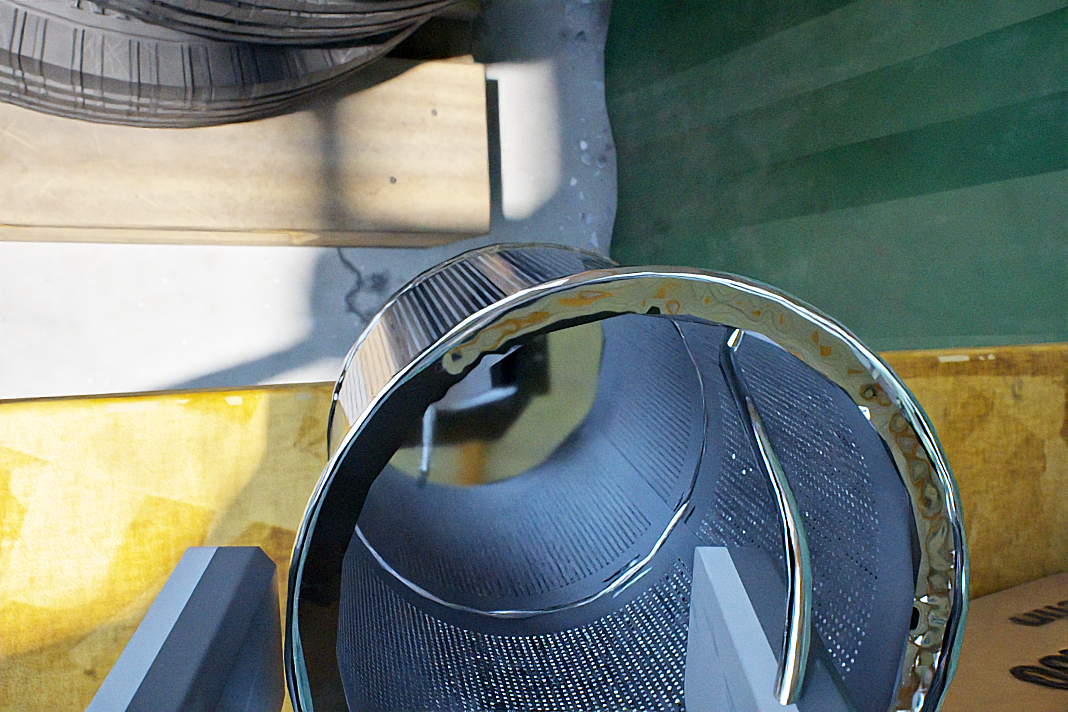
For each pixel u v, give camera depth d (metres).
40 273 0.932
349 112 0.904
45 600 0.221
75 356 0.944
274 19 0.626
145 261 0.969
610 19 1.161
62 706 0.222
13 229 0.903
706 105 1.026
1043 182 0.723
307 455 0.244
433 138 0.939
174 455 0.231
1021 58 0.748
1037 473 0.356
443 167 0.944
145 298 0.969
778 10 0.927
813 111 0.912
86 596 0.224
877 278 0.844
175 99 0.716
